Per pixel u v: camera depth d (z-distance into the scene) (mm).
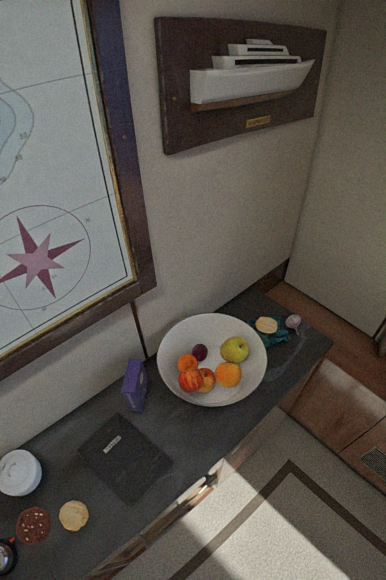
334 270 1115
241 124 619
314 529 1191
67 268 525
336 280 1131
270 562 1106
